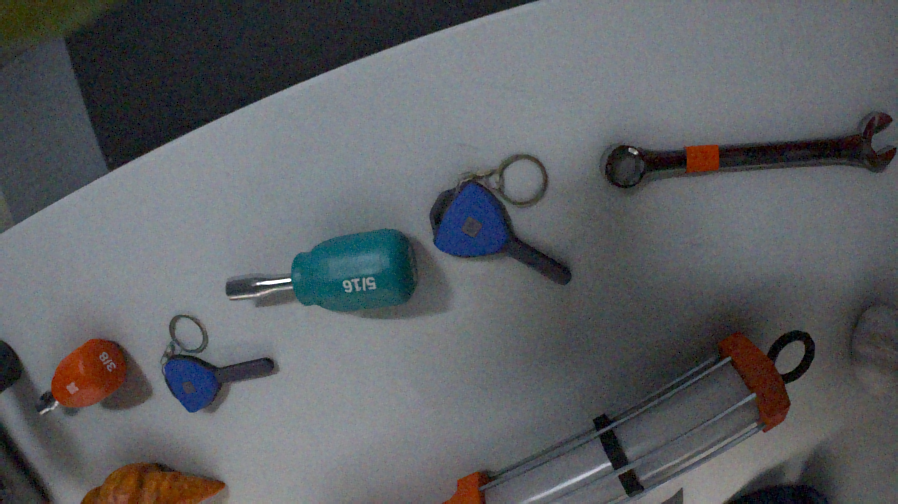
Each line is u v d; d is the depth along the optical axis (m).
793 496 0.274
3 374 0.256
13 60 1.019
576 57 0.210
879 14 0.192
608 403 0.262
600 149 0.222
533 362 0.255
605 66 0.211
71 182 1.118
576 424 0.267
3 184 1.124
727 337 0.249
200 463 0.288
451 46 0.211
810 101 0.209
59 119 1.068
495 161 0.225
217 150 0.227
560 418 0.266
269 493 0.292
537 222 0.233
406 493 0.286
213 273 0.246
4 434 0.297
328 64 1.022
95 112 1.059
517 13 0.205
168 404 0.274
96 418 0.283
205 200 0.235
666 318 0.246
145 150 1.086
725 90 0.211
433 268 0.241
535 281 0.242
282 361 0.260
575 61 0.210
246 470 0.287
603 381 0.258
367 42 1.006
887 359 0.209
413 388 0.262
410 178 0.229
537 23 0.206
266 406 0.270
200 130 0.225
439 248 0.227
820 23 0.197
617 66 0.210
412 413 0.267
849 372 0.255
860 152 0.209
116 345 0.263
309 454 0.279
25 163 1.105
